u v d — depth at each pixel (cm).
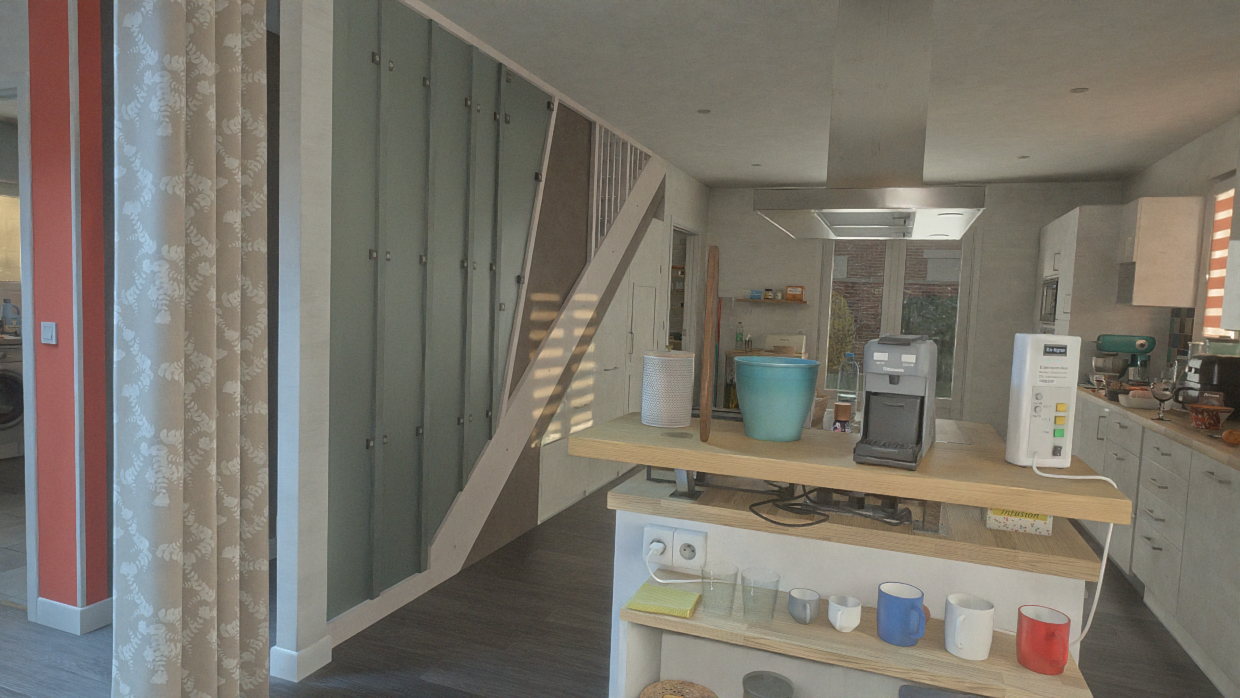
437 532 338.2
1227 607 256.3
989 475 128.6
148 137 195.1
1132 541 358.9
